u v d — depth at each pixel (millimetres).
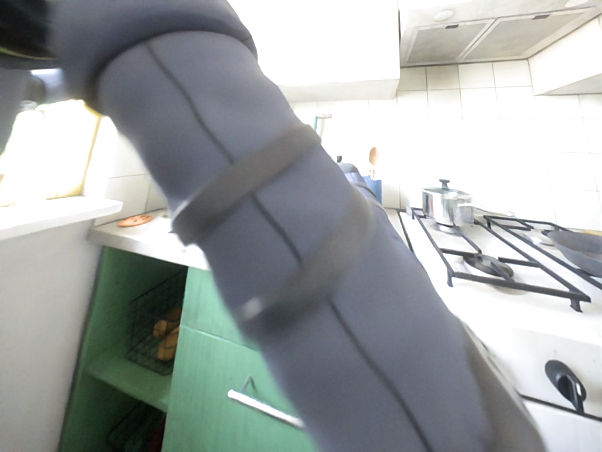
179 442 445
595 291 418
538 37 731
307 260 76
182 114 83
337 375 68
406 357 73
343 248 80
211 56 98
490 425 76
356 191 108
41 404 522
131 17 86
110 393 632
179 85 88
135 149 92
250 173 81
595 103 816
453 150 915
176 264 845
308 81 827
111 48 89
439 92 978
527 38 740
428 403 71
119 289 656
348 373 69
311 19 882
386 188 958
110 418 632
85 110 666
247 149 85
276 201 79
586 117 817
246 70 108
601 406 289
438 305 93
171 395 470
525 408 86
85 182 661
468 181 880
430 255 538
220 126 84
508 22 655
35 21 134
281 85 880
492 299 384
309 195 86
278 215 78
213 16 109
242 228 76
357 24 818
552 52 786
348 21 832
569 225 766
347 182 110
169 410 464
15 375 485
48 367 534
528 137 852
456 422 70
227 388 441
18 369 489
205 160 82
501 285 376
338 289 75
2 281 469
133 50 88
